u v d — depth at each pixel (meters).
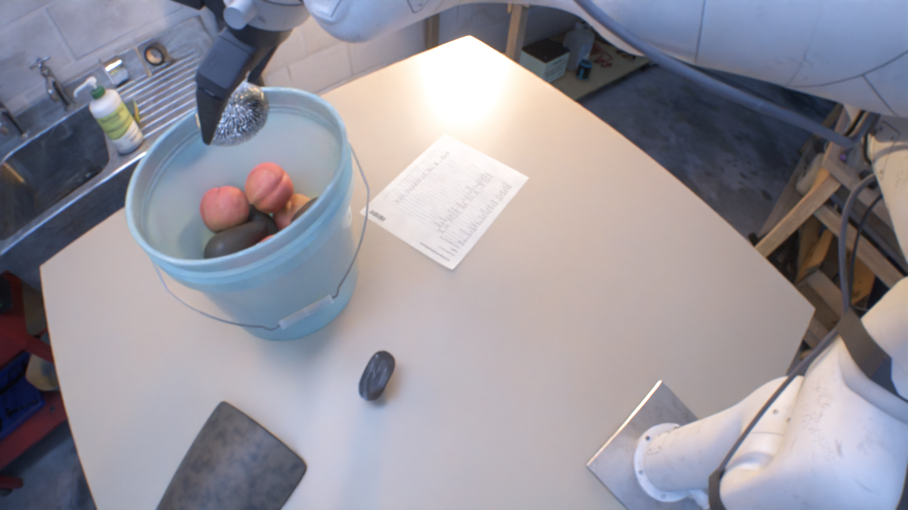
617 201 0.828
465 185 0.827
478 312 0.685
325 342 0.645
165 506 0.459
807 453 0.203
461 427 0.586
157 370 0.594
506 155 0.879
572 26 2.629
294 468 0.526
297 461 0.532
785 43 0.109
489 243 0.757
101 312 0.639
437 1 0.212
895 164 0.146
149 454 0.520
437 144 0.886
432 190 0.816
